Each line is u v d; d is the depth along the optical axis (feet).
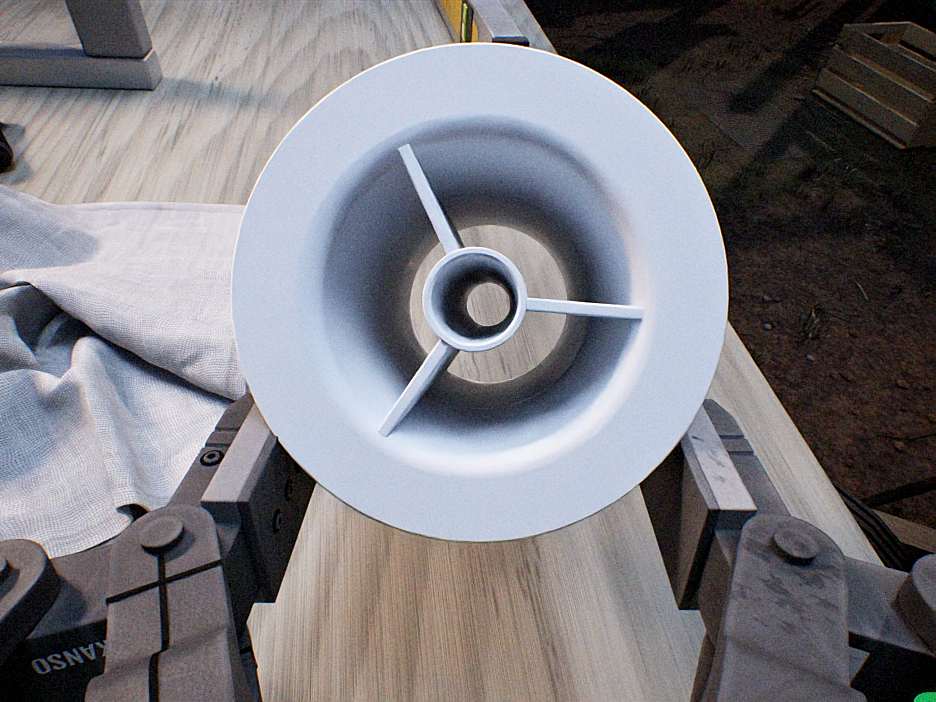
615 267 0.331
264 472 0.284
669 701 0.588
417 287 0.988
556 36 8.835
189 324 0.796
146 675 0.177
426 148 0.297
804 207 5.997
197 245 1.018
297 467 0.334
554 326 0.946
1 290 0.818
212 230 1.049
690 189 0.285
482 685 0.587
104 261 0.960
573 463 0.297
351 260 0.350
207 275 0.891
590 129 0.285
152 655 0.186
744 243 5.494
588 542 0.698
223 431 0.329
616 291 0.338
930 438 4.048
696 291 0.288
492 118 0.288
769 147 6.810
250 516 0.269
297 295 0.298
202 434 0.759
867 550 0.715
